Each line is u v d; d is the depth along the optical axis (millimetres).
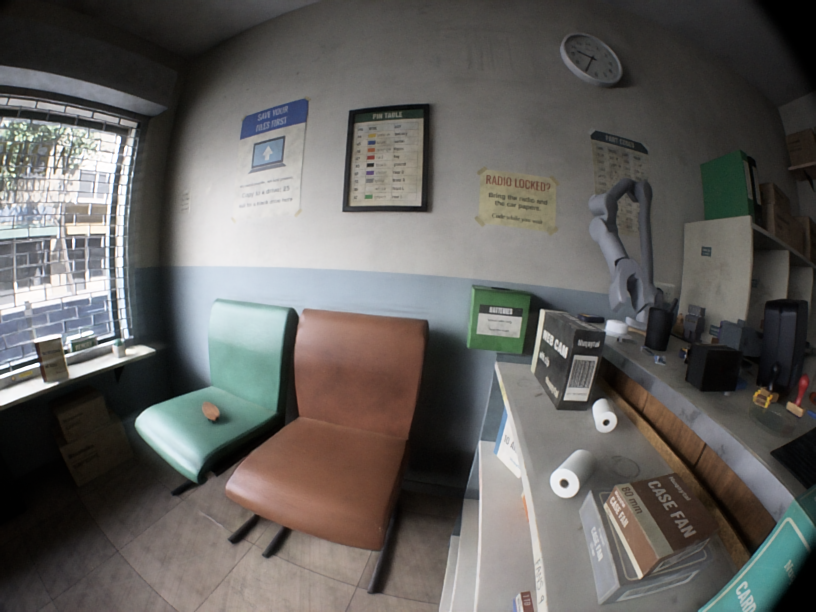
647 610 65
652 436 299
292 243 1209
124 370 1301
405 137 989
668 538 93
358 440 955
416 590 692
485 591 303
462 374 1092
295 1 916
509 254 968
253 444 961
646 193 565
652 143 678
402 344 986
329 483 699
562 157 836
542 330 606
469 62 853
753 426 118
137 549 580
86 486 730
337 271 1169
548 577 147
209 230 1347
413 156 995
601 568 127
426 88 929
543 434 382
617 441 327
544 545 185
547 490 262
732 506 90
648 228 604
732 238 407
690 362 289
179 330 1556
